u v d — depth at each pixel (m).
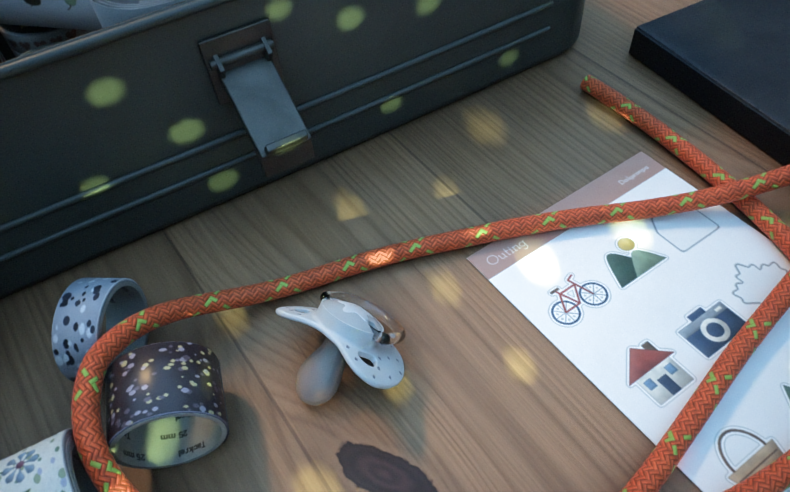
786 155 0.272
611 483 0.200
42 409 0.226
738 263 0.246
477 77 0.307
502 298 0.243
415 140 0.300
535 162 0.286
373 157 0.294
